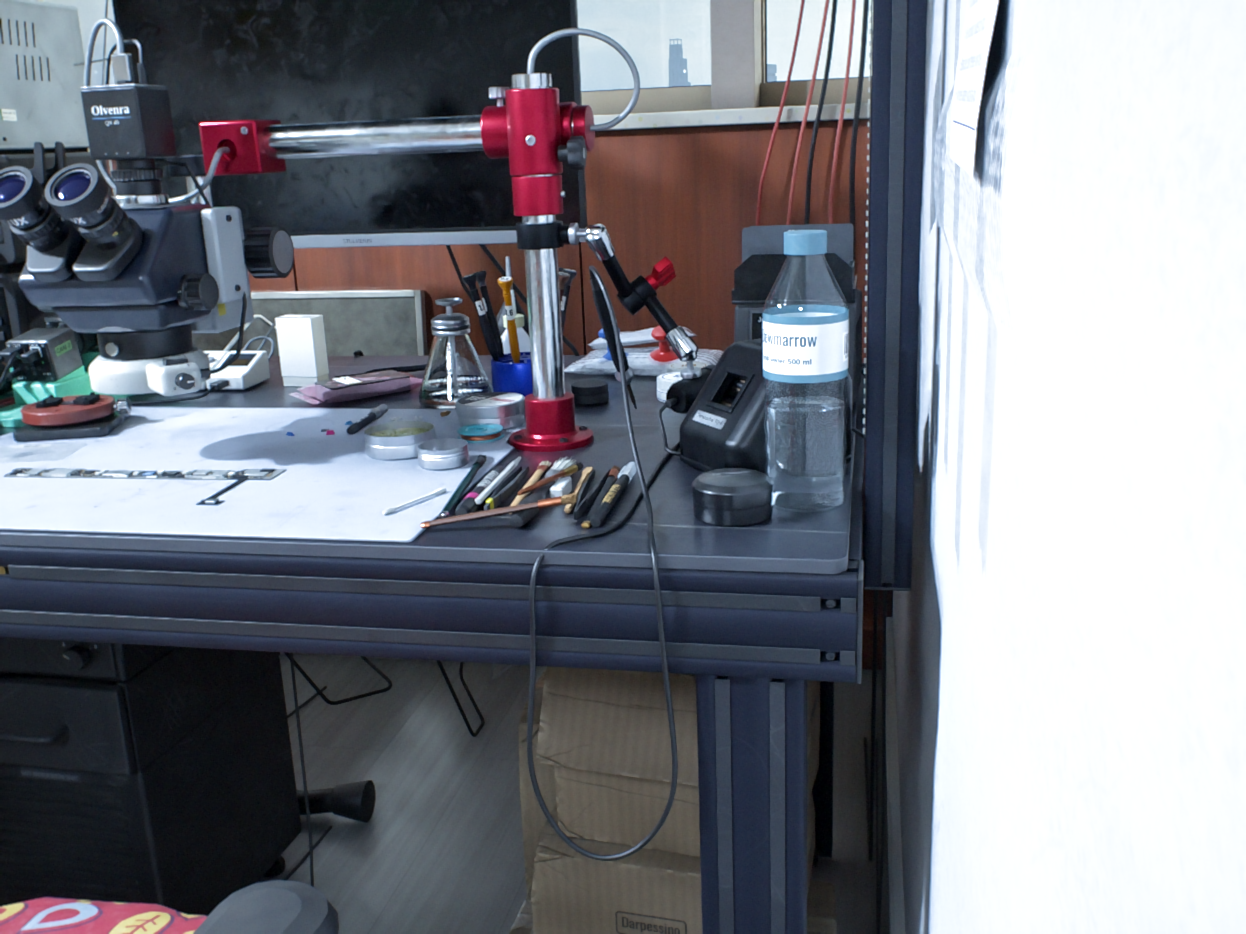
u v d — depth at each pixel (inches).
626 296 45.84
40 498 41.11
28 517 38.97
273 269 46.37
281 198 61.04
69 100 65.41
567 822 47.13
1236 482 6.85
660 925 45.75
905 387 37.98
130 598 37.30
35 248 40.66
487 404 47.84
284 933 24.05
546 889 46.78
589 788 46.35
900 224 36.65
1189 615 7.80
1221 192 7.24
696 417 41.28
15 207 38.73
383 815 75.84
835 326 34.90
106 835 57.30
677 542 34.30
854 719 85.58
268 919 24.45
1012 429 17.53
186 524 37.52
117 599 37.42
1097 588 10.91
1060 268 13.33
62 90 64.81
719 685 34.13
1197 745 7.56
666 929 45.76
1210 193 7.47
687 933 45.54
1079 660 11.76
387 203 59.95
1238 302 6.87
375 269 93.21
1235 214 6.95
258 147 46.00
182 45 59.92
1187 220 8.01
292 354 58.83
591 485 40.30
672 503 37.95
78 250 41.29
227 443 47.79
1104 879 10.38
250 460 44.99
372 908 66.62
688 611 33.50
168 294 41.61
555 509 37.85
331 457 44.93
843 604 32.49
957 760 26.71
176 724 58.50
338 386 54.97
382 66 58.12
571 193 57.89
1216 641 7.19
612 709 44.19
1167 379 8.47
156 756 57.00
